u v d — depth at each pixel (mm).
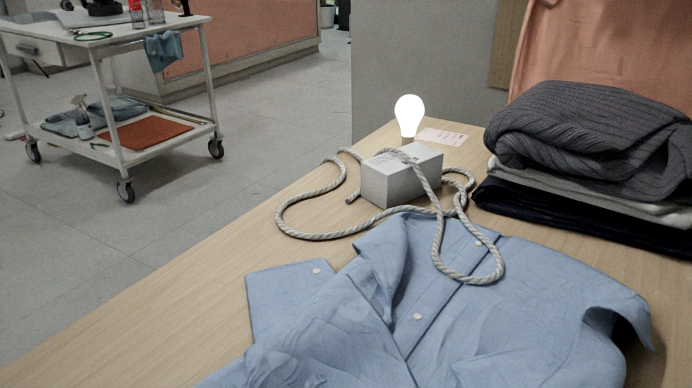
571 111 775
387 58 2054
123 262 2090
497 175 800
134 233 2283
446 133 1071
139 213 2438
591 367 456
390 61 2052
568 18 1199
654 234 696
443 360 516
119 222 2368
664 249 674
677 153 696
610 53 1179
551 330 551
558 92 825
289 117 3578
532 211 765
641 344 541
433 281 627
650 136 741
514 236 719
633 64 1161
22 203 2542
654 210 671
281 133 3314
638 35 1130
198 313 594
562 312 579
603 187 705
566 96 811
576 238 719
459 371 498
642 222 722
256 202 2515
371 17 2016
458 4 1799
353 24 2076
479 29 1794
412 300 596
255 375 449
